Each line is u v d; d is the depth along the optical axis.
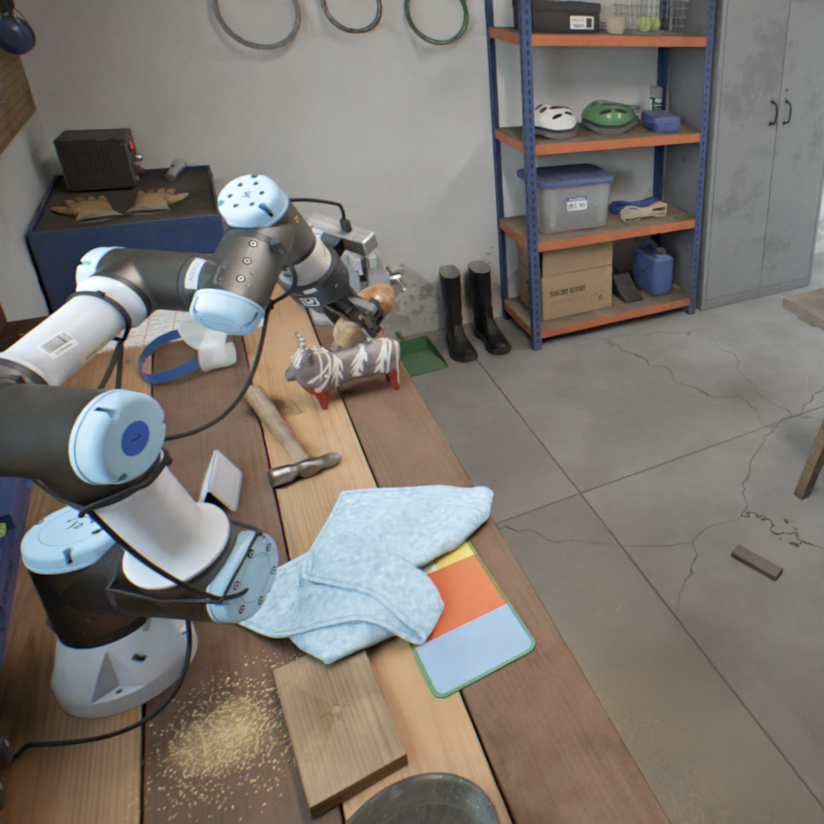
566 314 3.471
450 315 3.263
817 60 3.637
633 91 3.594
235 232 0.743
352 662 0.803
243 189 0.751
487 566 0.968
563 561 2.147
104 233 1.973
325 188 2.969
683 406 2.974
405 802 0.670
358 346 1.305
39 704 0.757
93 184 2.249
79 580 0.697
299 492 1.083
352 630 0.813
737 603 2.036
